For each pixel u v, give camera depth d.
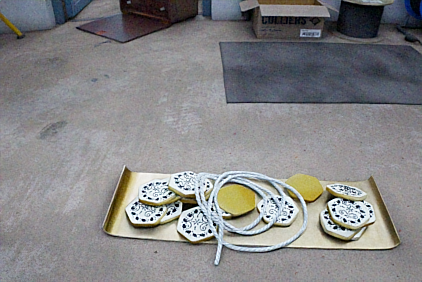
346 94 1.078
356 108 1.014
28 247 0.665
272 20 1.462
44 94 1.192
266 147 0.883
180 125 0.983
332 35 1.536
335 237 0.639
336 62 1.280
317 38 1.496
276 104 1.050
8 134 1.000
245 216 0.698
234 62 1.304
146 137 0.945
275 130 0.941
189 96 1.114
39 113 1.087
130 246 0.660
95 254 0.648
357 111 1.001
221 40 1.513
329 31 1.578
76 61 1.415
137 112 1.052
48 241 0.676
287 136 0.916
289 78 1.180
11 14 1.787
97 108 1.087
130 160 0.870
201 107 1.056
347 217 0.631
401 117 0.965
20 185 0.815
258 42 1.468
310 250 0.627
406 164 0.799
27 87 1.250
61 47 1.571
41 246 0.666
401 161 0.809
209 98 1.098
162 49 1.458
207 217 0.661
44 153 0.913
